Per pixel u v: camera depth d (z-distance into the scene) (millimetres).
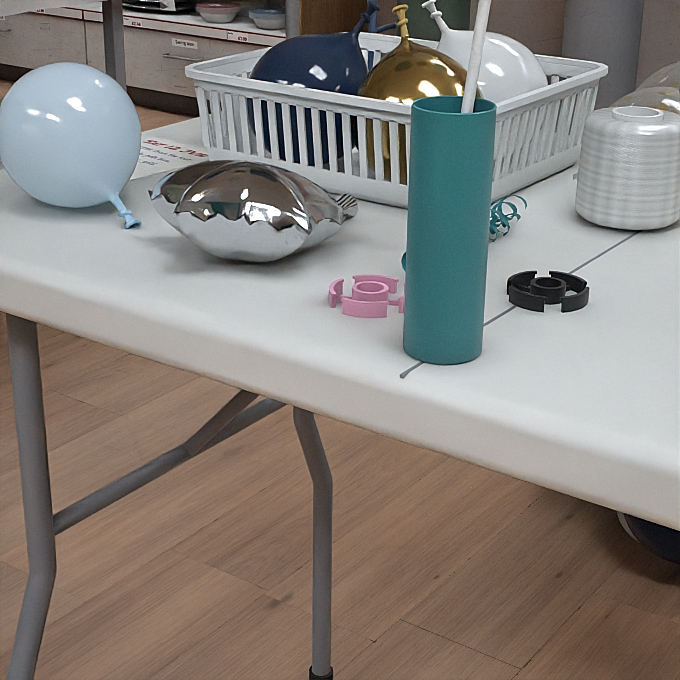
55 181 993
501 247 968
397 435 760
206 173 900
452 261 736
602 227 1018
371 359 769
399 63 1051
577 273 916
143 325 857
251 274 904
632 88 3880
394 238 984
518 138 1065
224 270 911
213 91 1117
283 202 876
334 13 4372
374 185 1057
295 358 788
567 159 1166
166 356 854
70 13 4821
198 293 867
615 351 786
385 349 783
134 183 1115
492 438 719
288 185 888
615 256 952
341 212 950
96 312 880
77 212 1034
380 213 1044
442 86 1036
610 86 3831
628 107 1017
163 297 859
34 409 1112
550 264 933
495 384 738
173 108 4751
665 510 669
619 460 677
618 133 975
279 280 893
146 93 4806
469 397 727
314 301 857
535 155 1217
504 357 774
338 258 939
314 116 1063
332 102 1046
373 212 1046
